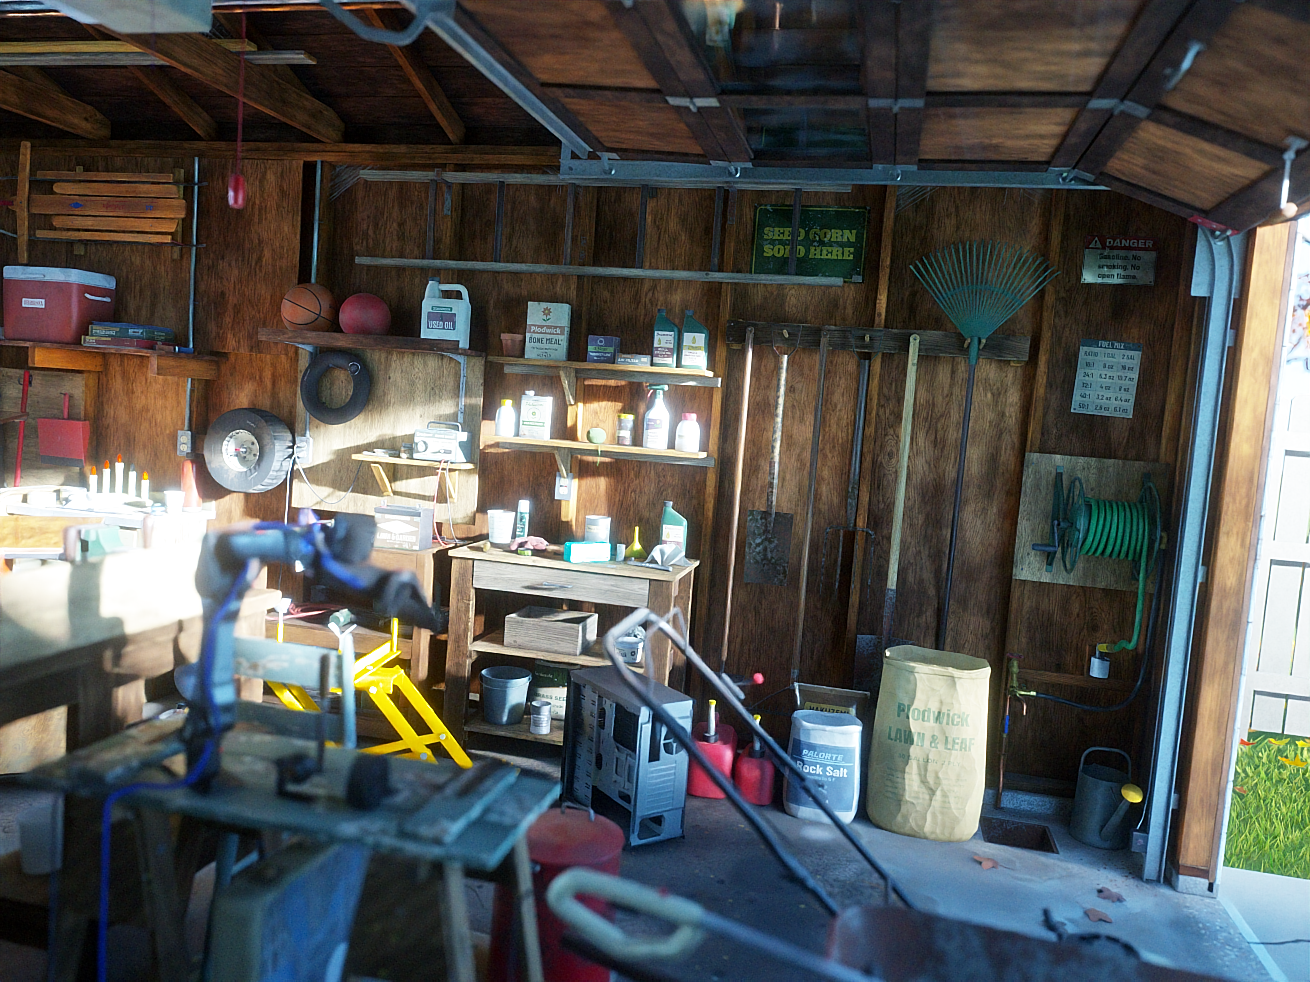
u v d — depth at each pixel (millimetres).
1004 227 3747
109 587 2043
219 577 1728
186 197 4432
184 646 2317
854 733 3465
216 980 1706
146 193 4280
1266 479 3014
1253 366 3002
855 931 1650
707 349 3847
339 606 4214
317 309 4070
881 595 3939
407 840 1624
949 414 3835
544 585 3691
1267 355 2992
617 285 4105
